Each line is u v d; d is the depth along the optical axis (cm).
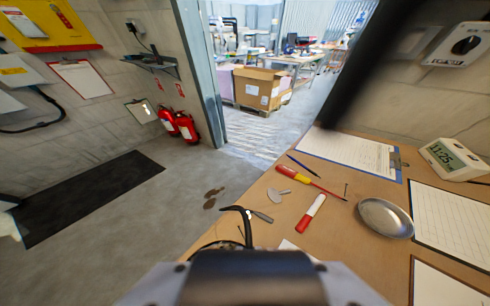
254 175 143.2
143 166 149.8
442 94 45.3
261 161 157.4
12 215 110.2
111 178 137.7
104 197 122.6
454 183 41.8
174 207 117.1
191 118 148.4
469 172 37.8
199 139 178.8
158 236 100.9
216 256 7.3
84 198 121.6
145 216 111.3
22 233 100.9
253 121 223.8
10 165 109.3
